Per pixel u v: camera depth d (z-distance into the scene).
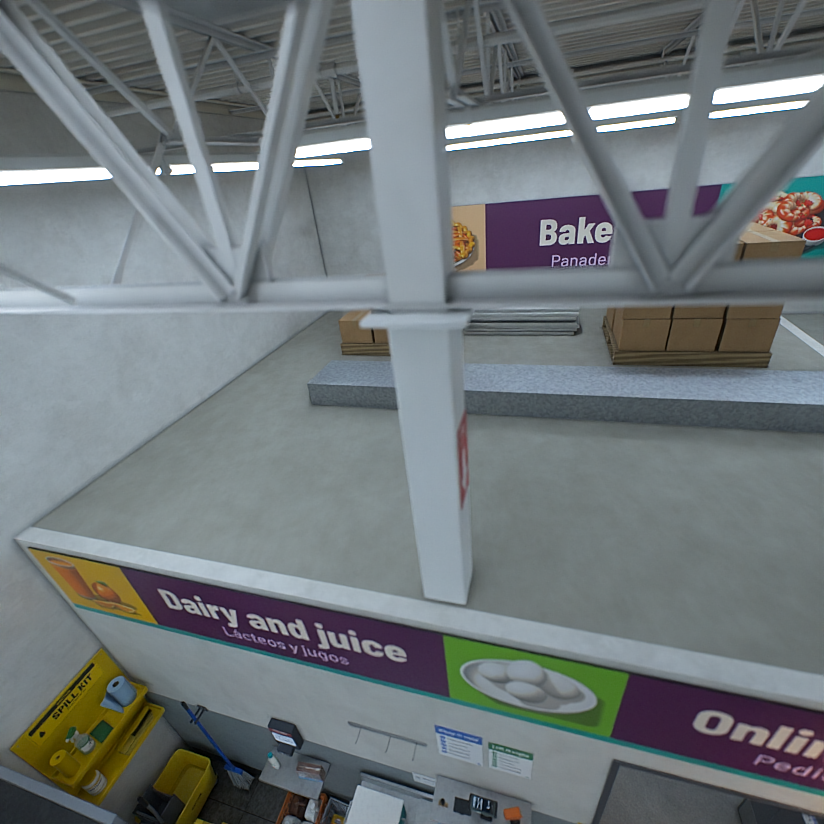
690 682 1.586
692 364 3.656
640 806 3.472
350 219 5.628
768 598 1.794
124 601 2.604
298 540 2.348
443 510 1.632
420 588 2.004
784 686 1.507
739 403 2.752
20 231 2.543
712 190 4.444
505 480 2.613
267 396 3.970
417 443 1.493
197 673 2.954
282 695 2.743
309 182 5.522
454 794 2.637
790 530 2.083
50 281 2.712
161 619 2.594
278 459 3.052
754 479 2.410
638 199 4.656
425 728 2.421
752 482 2.391
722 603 1.795
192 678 3.035
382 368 3.759
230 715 3.238
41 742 2.795
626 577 1.948
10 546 2.580
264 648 2.412
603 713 1.828
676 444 2.754
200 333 3.931
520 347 4.391
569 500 2.411
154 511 2.683
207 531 2.480
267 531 2.432
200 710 3.375
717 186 4.416
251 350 4.640
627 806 3.479
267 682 2.697
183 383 3.774
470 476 2.679
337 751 3.015
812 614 1.717
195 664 2.874
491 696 2.008
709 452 2.653
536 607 1.863
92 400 3.009
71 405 2.875
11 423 2.551
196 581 2.233
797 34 3.735
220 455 3.172
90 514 2.719
